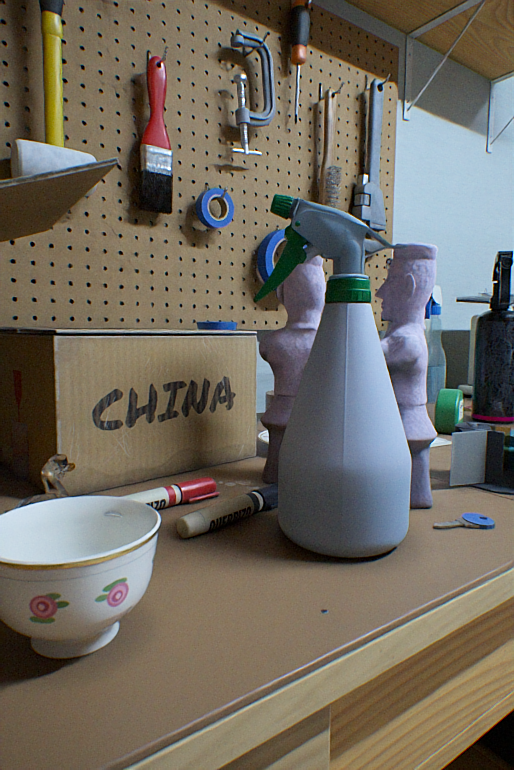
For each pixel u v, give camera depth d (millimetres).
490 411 869
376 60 1057
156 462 534
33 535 282
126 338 499
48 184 328
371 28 1073
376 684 318
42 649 244
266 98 867
